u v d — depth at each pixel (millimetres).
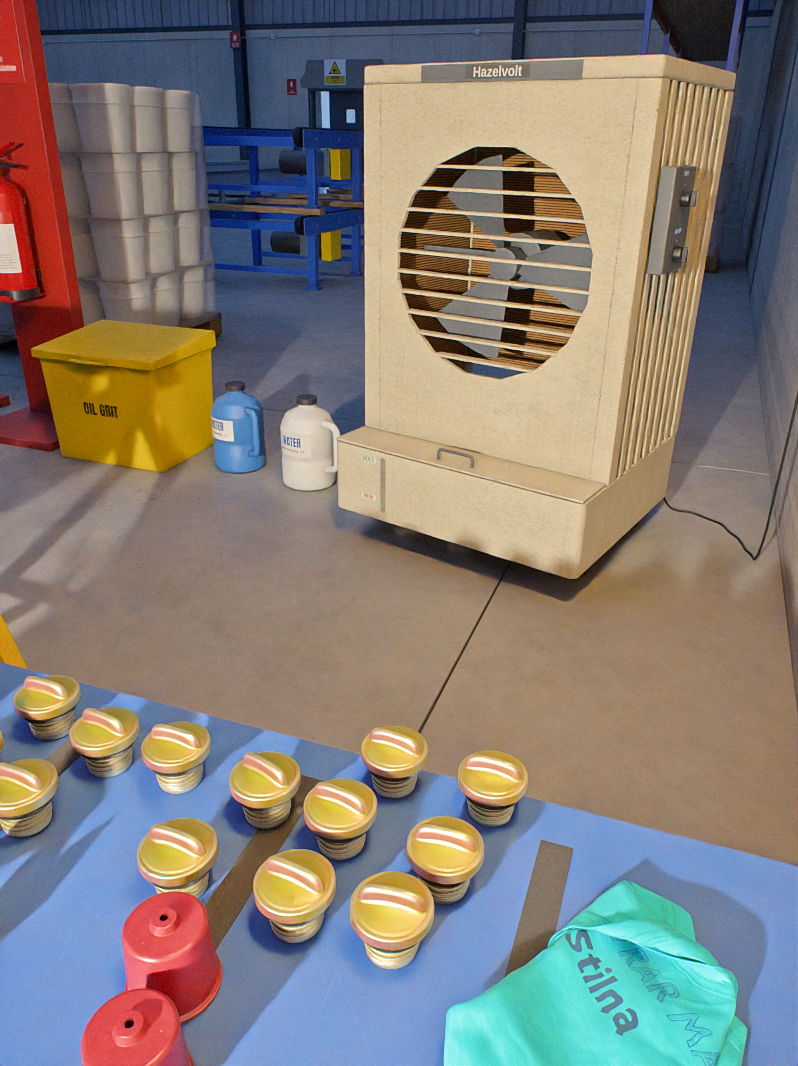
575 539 1930
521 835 610
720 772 1510
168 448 2796
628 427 2005
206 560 2231
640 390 2007
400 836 607
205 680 1739
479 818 615
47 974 503
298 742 699
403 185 2028
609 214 1767
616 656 1846
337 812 573
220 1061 457
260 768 604
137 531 2387
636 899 537
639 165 1694
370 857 589
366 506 2277
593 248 1812
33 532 2369
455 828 563
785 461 2524
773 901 560
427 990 497
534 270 2014
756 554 2244
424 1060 459
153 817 620
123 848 592
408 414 2264
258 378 3921
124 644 1857
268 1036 470
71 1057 458
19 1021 476
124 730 646
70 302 3026
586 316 1875
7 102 2780
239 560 2234
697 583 2159
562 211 2300
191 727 655
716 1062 447
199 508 2541
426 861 538
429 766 1512
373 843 600
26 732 705
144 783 652
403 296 2146
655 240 1785
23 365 3216
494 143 1859
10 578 2123
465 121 1880
